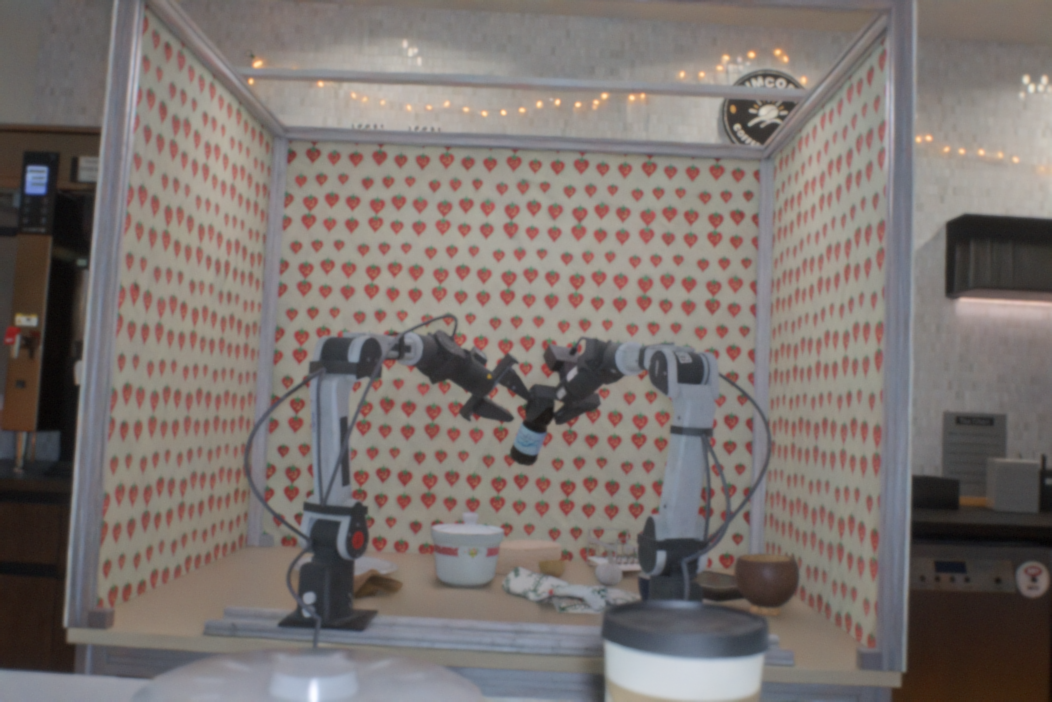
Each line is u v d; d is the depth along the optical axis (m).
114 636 1.390
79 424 1.414
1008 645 2.456
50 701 0.754
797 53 3.233
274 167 2.330
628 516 2.282
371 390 2.315
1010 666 2.452
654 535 1.418
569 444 2.297
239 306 2.135
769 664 1.384
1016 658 2.454
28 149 2.675
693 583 1.410
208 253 1.921
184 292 1.802
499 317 2.323
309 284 2.337
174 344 1.764
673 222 2.333
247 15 3.211
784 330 2.146
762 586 1.709
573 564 2.229
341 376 1.434
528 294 2.326
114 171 1.444
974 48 3.246
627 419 2.299
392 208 2.347
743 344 2.308
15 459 2.998
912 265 1.411
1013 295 3.063
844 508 1.666
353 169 2.356
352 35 3.212
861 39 1.592
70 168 2.646
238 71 1.973
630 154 2.347
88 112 3.178
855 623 1.577
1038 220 3.076
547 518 2.285
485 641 1.393
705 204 2.335
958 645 2.454
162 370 1.713
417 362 1.629
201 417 1.924
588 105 3.208
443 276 2.333
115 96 1.452
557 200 2.342
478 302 2.326
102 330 1.424
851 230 1.699
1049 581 2.470
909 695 2.442
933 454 3.141
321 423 1.434
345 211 2.349
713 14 3.160
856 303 1.654
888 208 1.437
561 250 2.332
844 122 1.765
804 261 2.004
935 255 3.190
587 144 2.328
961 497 3.044
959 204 3.204
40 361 2.606
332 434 1.426
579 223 2.337
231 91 1.997
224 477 2.082
